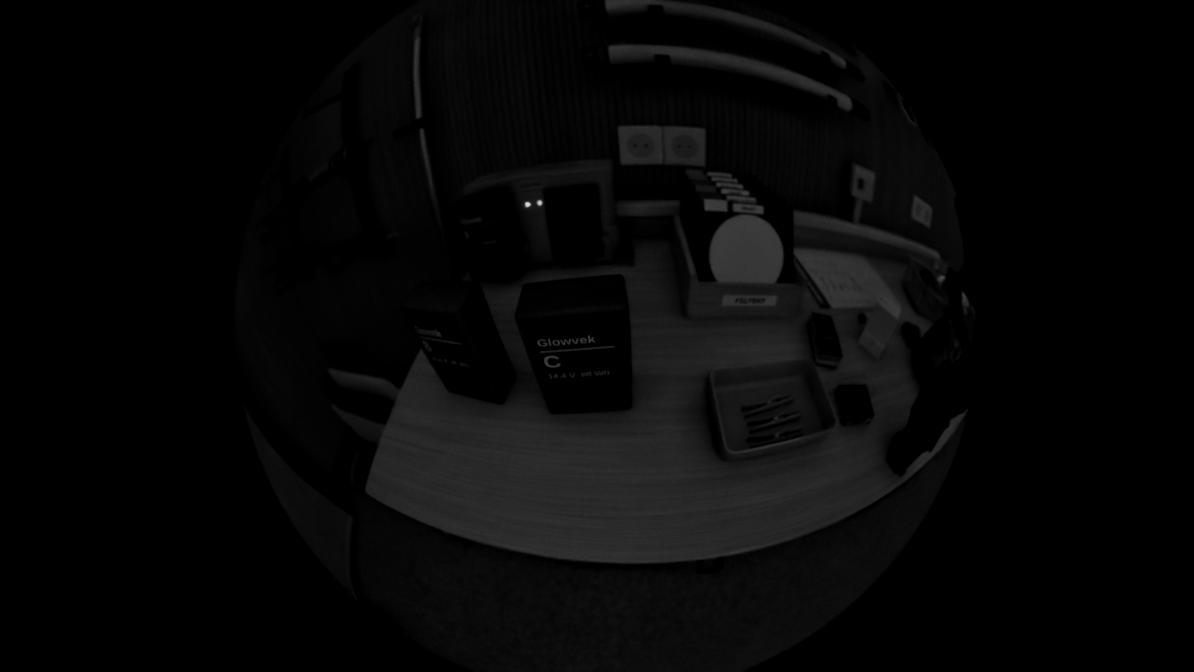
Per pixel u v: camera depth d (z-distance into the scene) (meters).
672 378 0.383
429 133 0.506
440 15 0.258
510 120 0.506
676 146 0.527
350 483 0.971
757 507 0.245
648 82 0.445
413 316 0.290
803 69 0.337
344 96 0.315
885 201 0.493
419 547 0.837
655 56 0.340
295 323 0.869
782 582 0.648
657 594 0.741
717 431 0.304
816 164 0.497
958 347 0.266
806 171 0.516
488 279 0.584
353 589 0.372
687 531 0.240
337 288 0.823
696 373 0.385
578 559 0.228
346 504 0.890
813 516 0.216
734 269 0.434
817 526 0.205
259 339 0.543
